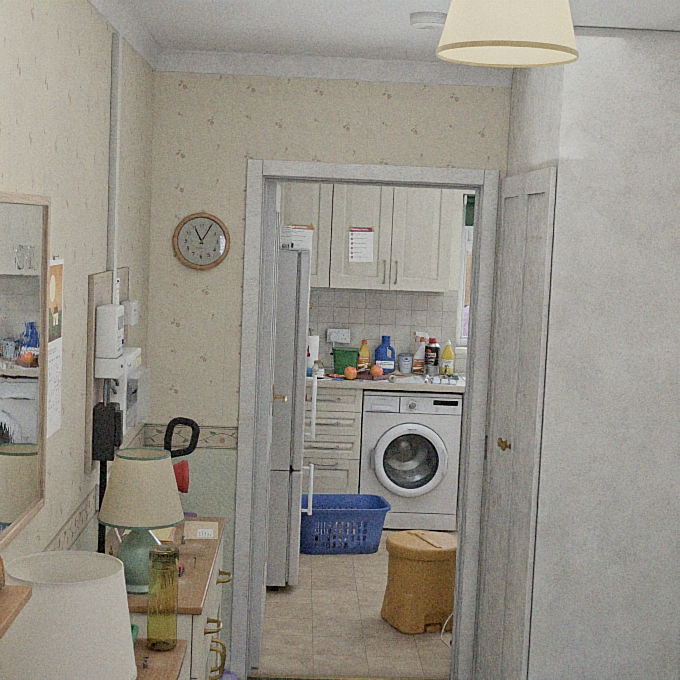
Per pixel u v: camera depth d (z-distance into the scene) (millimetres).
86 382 3296
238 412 4628
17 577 2148
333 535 6586
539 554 3748
